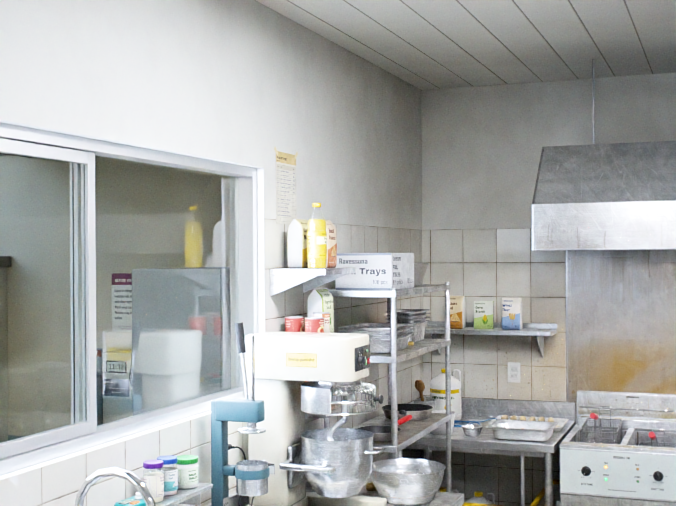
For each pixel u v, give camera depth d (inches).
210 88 140.42
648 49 193.33
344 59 190.58
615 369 222.92
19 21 102.25
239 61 148.96
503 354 232.07
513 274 231.24
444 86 234.37
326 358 140.11
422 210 239.06
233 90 147.05
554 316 227.88
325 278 169.36
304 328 171.29
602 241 186.59
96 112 114.73
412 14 163.69
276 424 143.62
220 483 134.28
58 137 110.04
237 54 148.36
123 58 120.01
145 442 123.89
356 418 195.21
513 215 231.24
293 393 145.72
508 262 231.66
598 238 186.85
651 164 190.73
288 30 165.96
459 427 217.70
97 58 115.00
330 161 183.32
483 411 232.80
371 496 159.62
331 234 165.45
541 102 228.94
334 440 149.52
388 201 215.05
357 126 197.09
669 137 218.97
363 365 143.15
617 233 185.62
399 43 186.15
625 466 193.37
